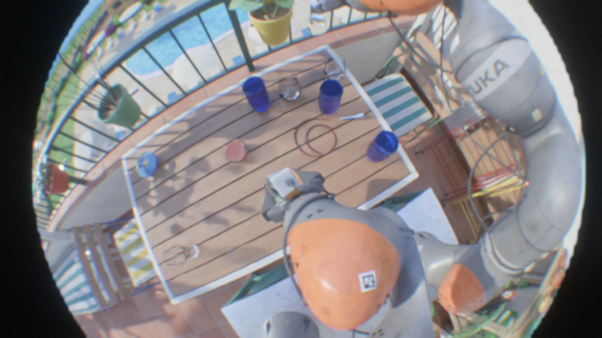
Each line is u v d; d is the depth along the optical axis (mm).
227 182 726
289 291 763
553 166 139
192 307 1259
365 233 212
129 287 1254
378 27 1019
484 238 351
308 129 764
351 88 808
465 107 1219
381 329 214
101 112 507
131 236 898
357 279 175
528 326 415
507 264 264
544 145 171
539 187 161
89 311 861
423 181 1476
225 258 671
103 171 829
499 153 955
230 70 860
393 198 1209
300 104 790
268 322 723
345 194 723
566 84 343
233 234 690
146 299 1244
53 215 683
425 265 618
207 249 676
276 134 764
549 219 137
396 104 1066
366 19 940
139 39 462
